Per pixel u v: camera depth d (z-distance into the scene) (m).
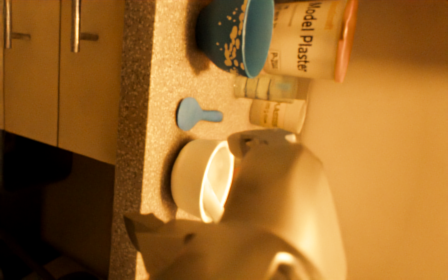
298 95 0.773
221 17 0.350
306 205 0.144
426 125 0.647
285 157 0.166
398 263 0.698
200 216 0.373
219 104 0.498
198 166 0.365
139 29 0.340
